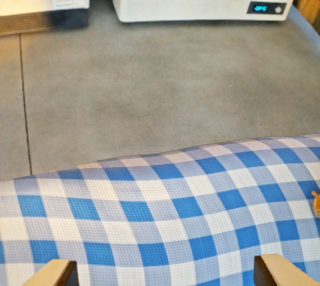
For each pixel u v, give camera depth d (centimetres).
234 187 28.5
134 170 27.4
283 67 186.3
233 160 29.6
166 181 27.2
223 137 153.5
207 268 24.9
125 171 27.2
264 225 27.3
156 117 152.9
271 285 9.5
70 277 10.2
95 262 23.7
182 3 179.2
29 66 156.9
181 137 149.6
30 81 152.3
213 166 28.9
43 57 161.3
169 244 25.3
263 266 10.6
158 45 178.2
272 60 187.8
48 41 167.7
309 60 194.3
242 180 28.9
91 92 154.4
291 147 31.6
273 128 161.4
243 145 31.2
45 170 131.0
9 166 129.2
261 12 196.2
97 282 23.0
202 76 171.2
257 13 196.1
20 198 24.6
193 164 28.7
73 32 173.9
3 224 23.7
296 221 28.0
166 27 187.5
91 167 27.4
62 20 168.3
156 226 25.7
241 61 182.5
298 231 27.6
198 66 174.6
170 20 191.6
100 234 24.7
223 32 193.6
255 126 160.1
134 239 25.0
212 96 165.2
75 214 24.9
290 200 28.9
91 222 24.9
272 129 161.0
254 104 167.3
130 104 154.4
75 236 24.3
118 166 27.7
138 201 26.2
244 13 194.3
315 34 210.5
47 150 135.6
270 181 29.4
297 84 180.9
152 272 24.0
